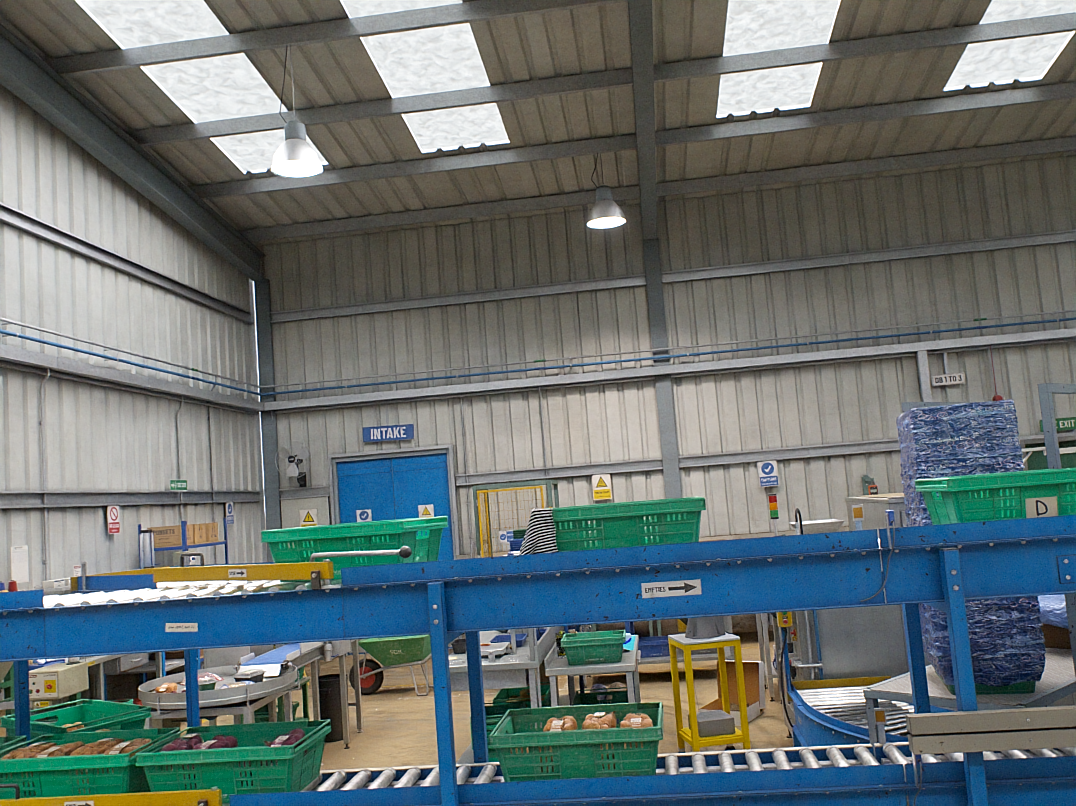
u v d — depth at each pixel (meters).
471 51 9.054
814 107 10.452
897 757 3.386
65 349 8.810
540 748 3.488
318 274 13.072
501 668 5.868
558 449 12.485
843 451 12.064
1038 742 2.964
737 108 10.426
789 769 3.168
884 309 12.162
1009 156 11.572
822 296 12.266
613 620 3.275
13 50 8.158
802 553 3.223
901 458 4.534
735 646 6.274
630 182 12.002
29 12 8.080
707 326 12.401
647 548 3.284
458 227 12.931
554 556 3.318
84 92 9.280
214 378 11.804
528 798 3.257
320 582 3.370
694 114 10.434
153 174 10.380
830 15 8.859
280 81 9.289
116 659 7.921
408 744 7.577
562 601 3.302
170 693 5.912
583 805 3.235
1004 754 3.482
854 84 10.089
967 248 12.105
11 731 4.373
